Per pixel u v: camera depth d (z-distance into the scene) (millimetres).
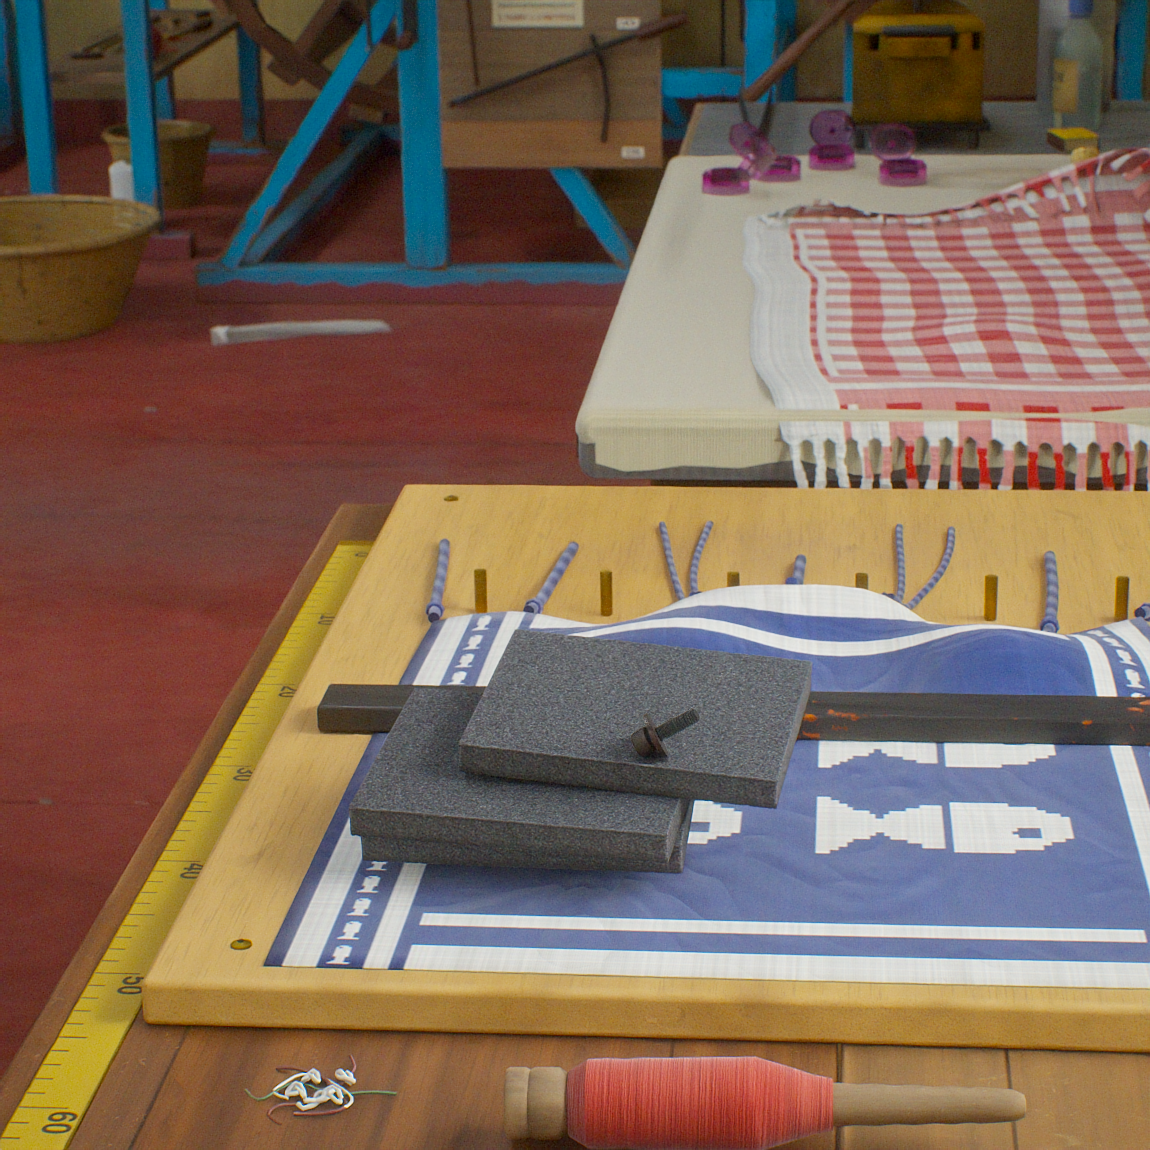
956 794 1153
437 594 1386
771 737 1079
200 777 1234
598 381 1944
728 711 1096
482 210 6521
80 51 6312
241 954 1028
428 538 1489
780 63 5331
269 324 5403
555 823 1051
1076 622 1347
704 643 1283
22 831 3208
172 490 4459
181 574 4064
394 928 1044
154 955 1068
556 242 6172
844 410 1862
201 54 7442
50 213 5712
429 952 1025
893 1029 987
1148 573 1413
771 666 1128
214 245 6209
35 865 3120
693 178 2630
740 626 1299
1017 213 2401
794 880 1078
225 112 7483
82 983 1050
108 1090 973
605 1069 920
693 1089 912
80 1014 1024
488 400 4937
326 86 5525
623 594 1398
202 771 1241
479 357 5225
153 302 5698
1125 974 998
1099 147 2797
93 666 3712
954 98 2788
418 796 1071
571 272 5588
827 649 1296
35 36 5961
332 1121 949
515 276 5601
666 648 1140
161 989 1010
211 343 5365
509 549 1469
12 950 2921
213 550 4167
